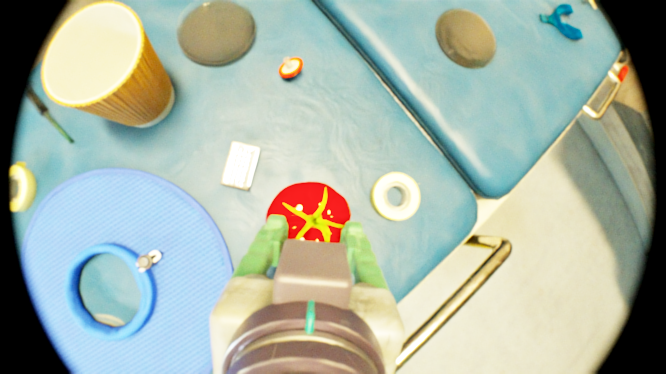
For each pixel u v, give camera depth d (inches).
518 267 46.99
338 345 3.87
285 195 10.67
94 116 12.04
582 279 48.67
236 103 13.01
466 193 14.10
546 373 45.52
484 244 16.14
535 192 49.16
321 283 4.31
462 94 14.72
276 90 13.34
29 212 11.06
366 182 13.39
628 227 51.97
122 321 11.21
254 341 3.97
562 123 15.52
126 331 10.43
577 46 16.51
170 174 12.25
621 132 45.83
